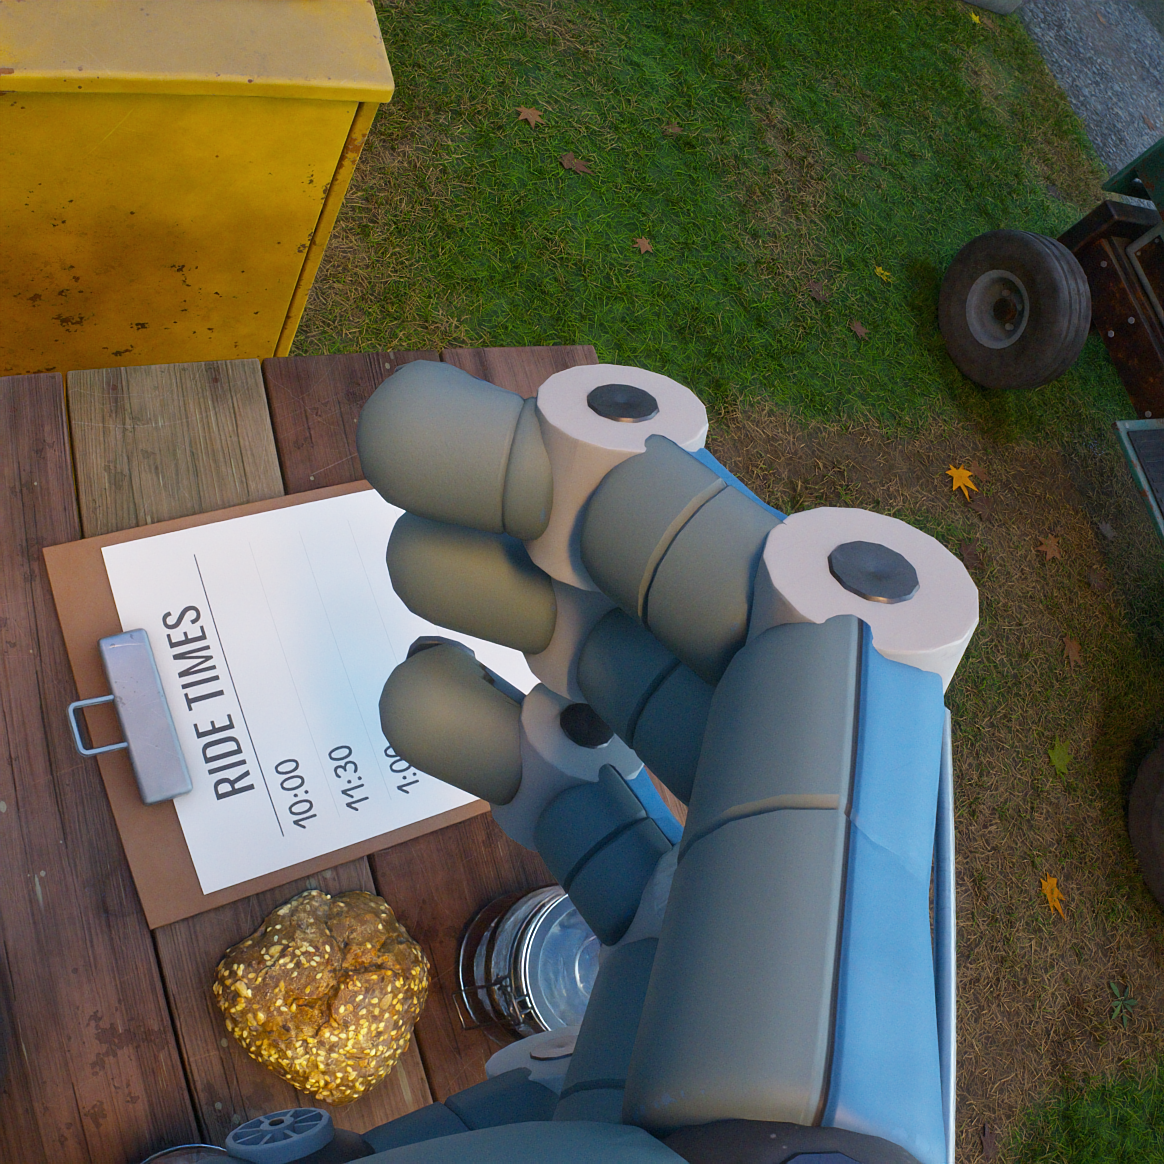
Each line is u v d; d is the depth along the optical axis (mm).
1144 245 2197
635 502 128
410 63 2002
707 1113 69
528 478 137
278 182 775
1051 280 2099
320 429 669
